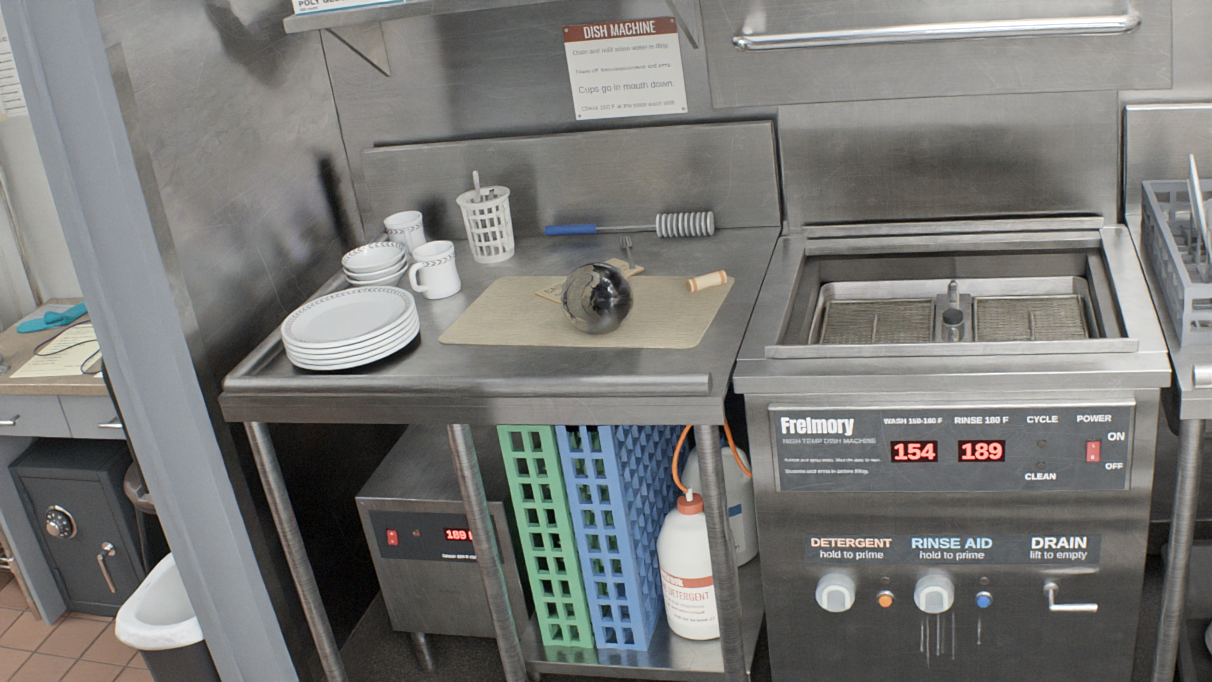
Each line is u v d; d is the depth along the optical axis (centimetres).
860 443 193.2
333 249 270.4
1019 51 162.3
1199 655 236.5
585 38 250.2
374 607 283.4
